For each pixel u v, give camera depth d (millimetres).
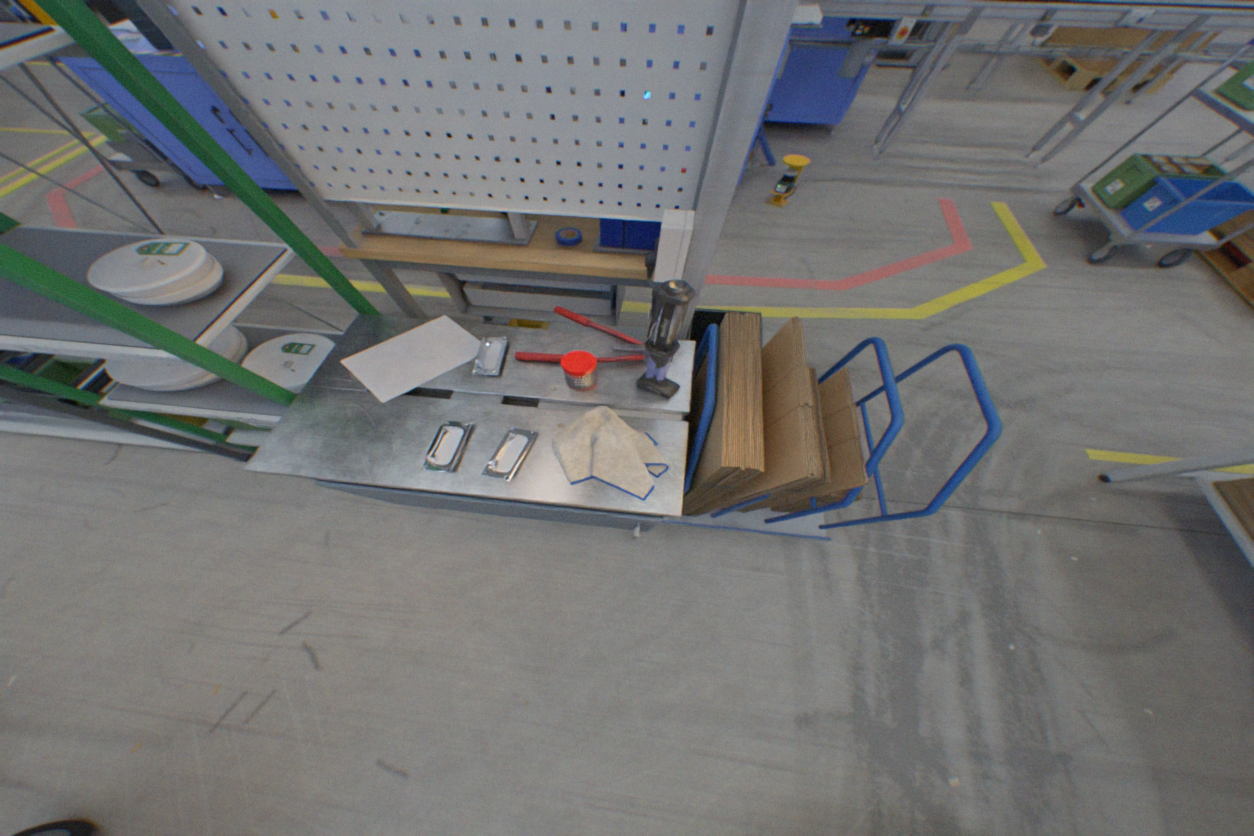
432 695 1151
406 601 1285
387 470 750
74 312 728
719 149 522
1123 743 1099
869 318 1995
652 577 1328
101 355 699
